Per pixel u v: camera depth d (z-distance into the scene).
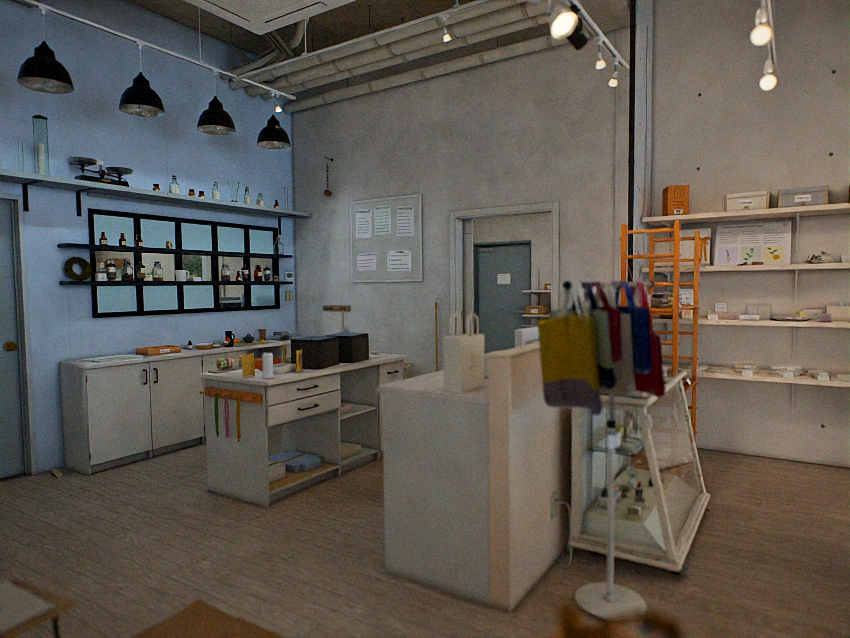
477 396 2.500
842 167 4.243
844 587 2.638
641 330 2.414
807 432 4.452
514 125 5.040
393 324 5.873
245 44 5.782
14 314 4.312
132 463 4.629
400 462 2.739
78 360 4.575
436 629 2.348
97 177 4.518
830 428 4.370
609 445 2.447
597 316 2.210
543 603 2.532
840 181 4.254
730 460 4.544
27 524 3.445
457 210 5.395
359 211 6.012
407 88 5.623
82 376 4.316
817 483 4.004
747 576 2.746
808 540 3.122
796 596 2.567
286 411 3.765
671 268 4.529
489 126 5.170
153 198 5.007
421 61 5.520
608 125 4.605
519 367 2.485
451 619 2.417
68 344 4.556
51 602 1.849
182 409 4.971
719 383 4.767
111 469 4.481
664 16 4.840
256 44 5.784
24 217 4.276
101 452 4.397
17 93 4.220
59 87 3.796
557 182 4.858
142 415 4.667
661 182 4.925
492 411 2.457
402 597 2.592
